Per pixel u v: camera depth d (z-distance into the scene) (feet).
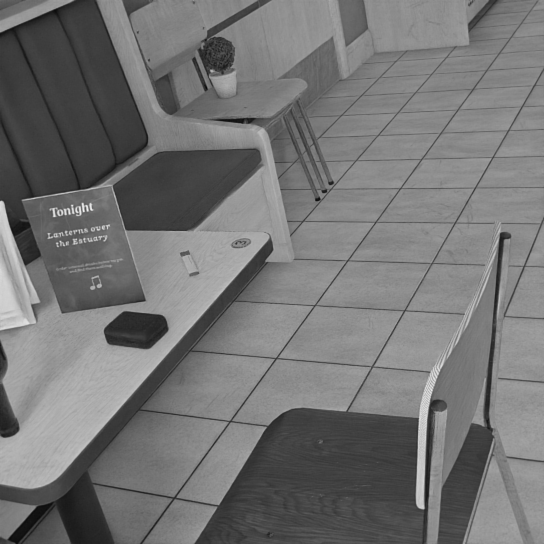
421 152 12.685
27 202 4.627
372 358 8.309
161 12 10.635
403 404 7.598
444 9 17.016
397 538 4.263
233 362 8.724
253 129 9.736
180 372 8.752
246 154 9.629
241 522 4.571
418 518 4.353
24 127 8.594
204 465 7.398
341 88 16.279
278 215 10.141
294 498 4.654
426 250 10.008
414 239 10.308
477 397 4.046
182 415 8.097
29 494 3.603
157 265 5.246
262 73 14.005
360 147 13.354
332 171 12.712
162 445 7.756
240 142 9.877
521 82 14.564
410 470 4.668
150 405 8.343
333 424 5.136
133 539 6.776
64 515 5.429
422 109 14.341
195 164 9.561
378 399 7.730
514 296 8.782
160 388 8.568
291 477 4.806
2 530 6.560
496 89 14.499
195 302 4.739
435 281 9.351
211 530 4.598
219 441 7.646
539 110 13.250
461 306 8.811
